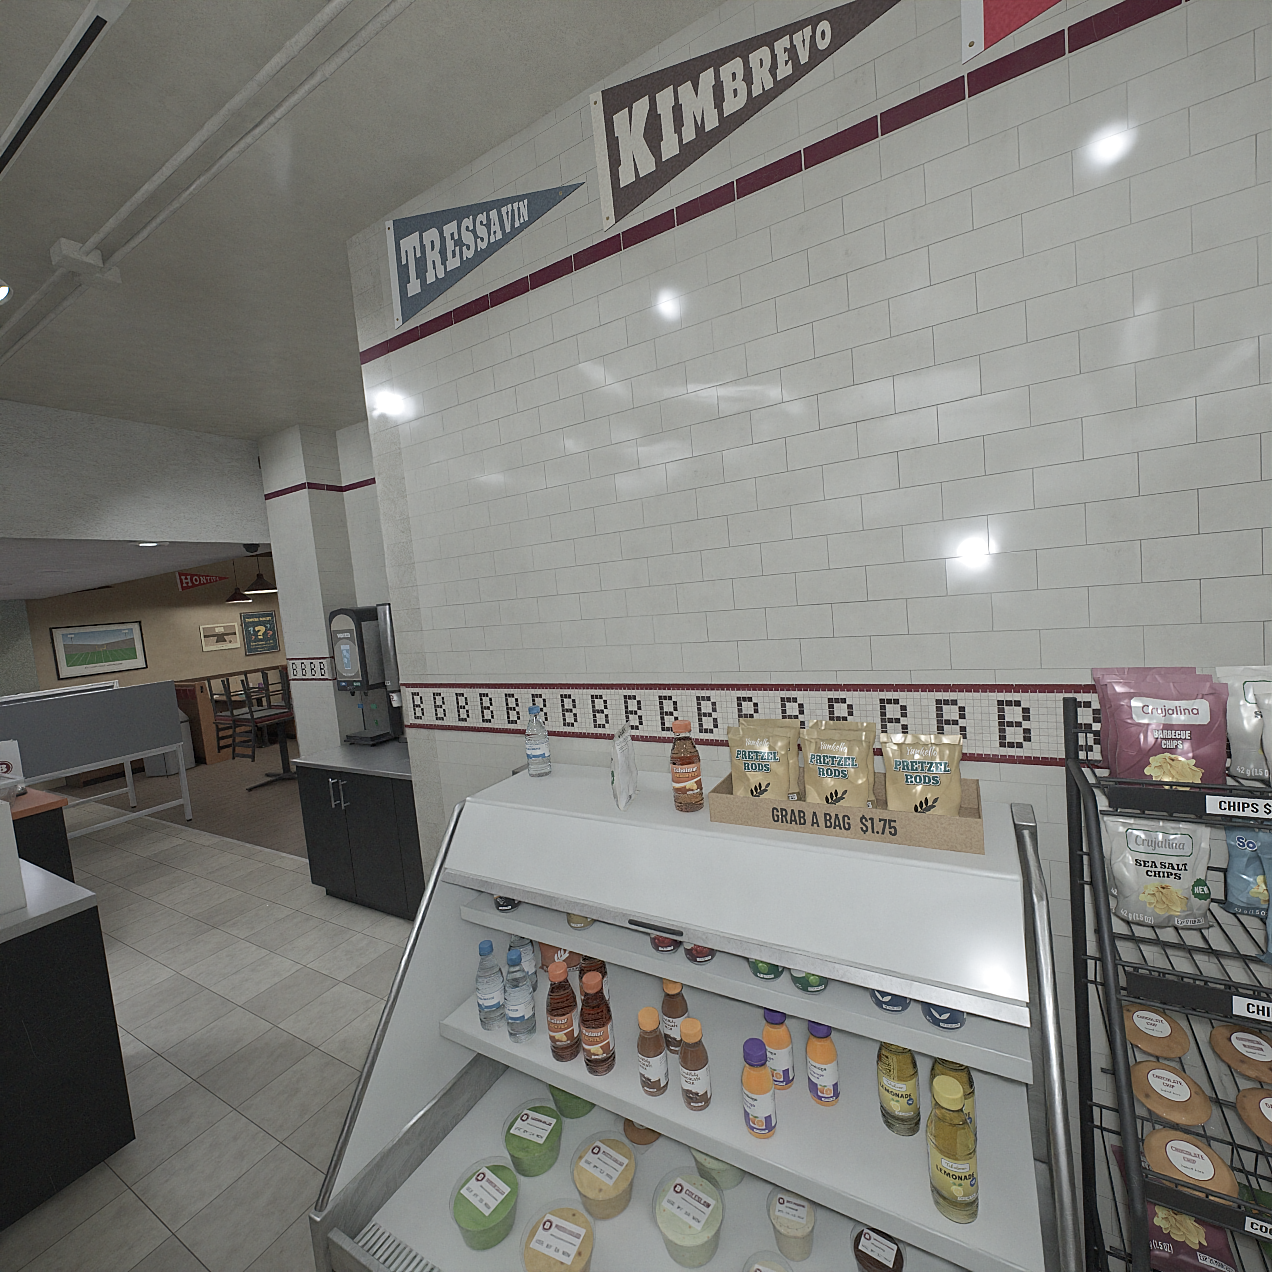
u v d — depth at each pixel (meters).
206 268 2.026
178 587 8.226
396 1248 1.146
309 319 2.434
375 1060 1.229
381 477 1.983
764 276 1.284
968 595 1.155
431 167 1.658
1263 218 0.902
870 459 1.217
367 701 3.899
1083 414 1.036
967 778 1.119
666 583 1.486
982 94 1.059
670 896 1.106
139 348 2.546
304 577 3.856
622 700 1.587
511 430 1.682
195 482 3.657
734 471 1.365
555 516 1.637
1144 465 1.003
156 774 7.094
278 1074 2.244
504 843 1.343
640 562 1.517
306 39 1.219
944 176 1.100
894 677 1.239
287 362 2.817
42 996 1.771
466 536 1.815
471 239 1.675
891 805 1.051
